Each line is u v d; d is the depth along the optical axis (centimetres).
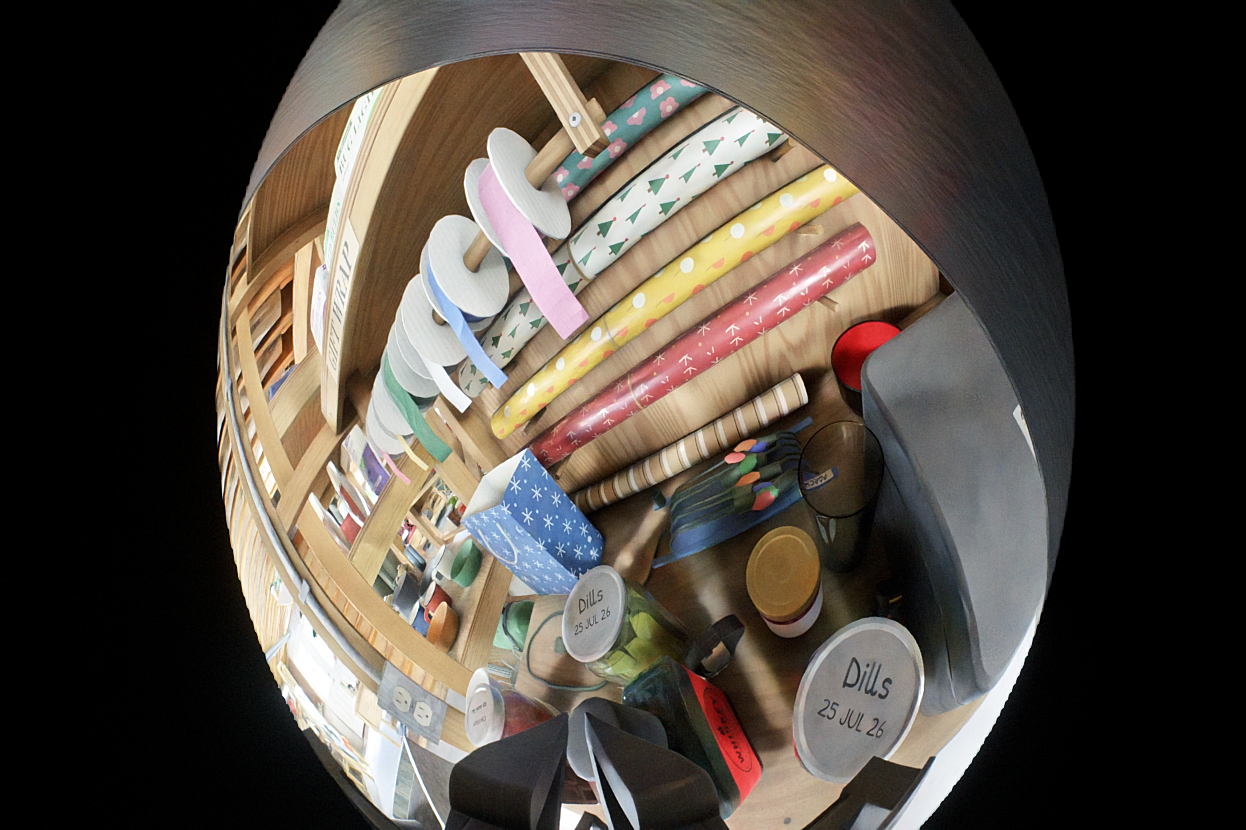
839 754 6.5
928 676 8.3
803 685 10.7
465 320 19.2
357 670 14.2
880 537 23.7
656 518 50.1
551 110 28.1
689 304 42.7
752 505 33.9
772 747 17.1
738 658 26.5
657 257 39.8
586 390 51.5
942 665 6.5
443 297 16.8
